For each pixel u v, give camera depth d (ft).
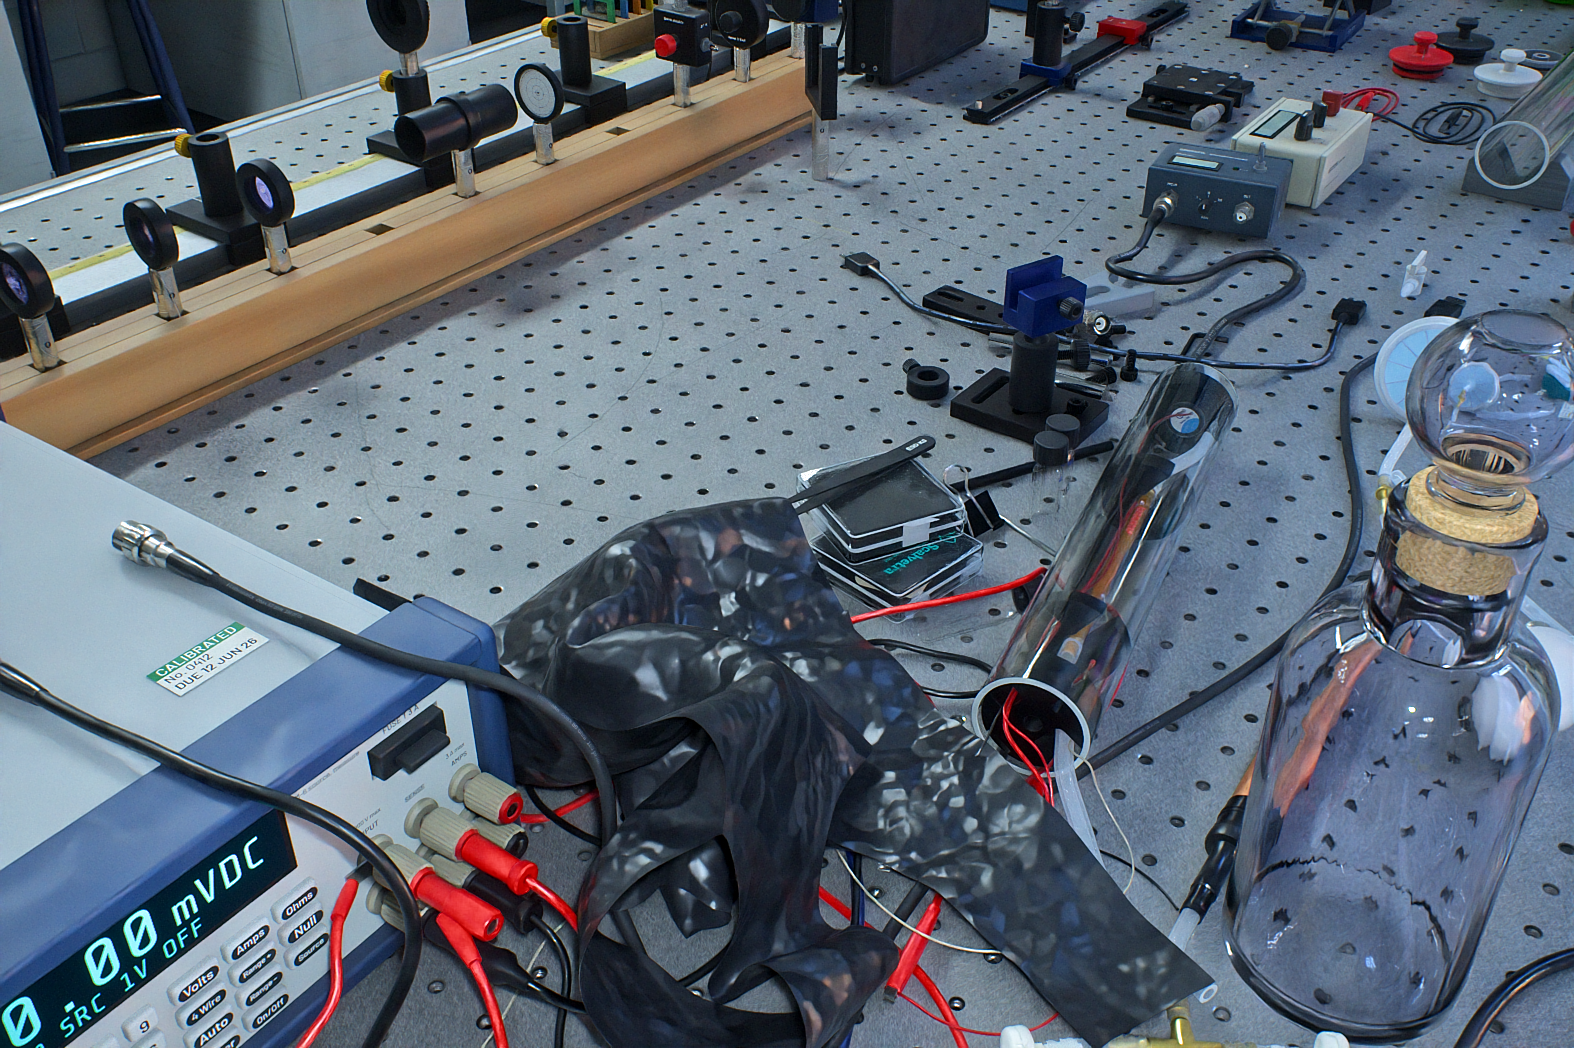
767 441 2.724
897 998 1.708
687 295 3.228
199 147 3.182
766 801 1.710
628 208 3.623
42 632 1.731
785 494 2.578
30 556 1.856
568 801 1.966
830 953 1.615
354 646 1.652
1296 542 2.461
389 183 3.543
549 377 2.922
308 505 2.546
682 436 2.738
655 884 1.743
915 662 2.203
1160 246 3.444
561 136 4.036
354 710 1.581
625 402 2.841
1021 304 2.613
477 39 14.761
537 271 3.326
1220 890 1.804
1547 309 3.173
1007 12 5.025
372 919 1.727
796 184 3.757
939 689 2.153
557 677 1.909
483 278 3.295
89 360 2.653
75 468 2.024
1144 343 3.046
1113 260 3.251
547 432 2.748
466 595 2.337
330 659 1.650
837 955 1.615
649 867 1.564
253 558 1.853
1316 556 2.429
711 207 3.633
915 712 2.034
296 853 1.585
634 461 2.672
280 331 2.940
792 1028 1.655
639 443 2.717
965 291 3.247
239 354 2.880
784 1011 1.693
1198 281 3.289
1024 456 2.683
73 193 3.683
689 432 2.750
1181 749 2.051
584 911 1.584
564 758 1.773
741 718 1.644
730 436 2.738
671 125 3.691
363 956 1.707
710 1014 1.672
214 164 3.206
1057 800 1.969
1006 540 2.464
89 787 1.524
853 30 4.334
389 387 2.887
